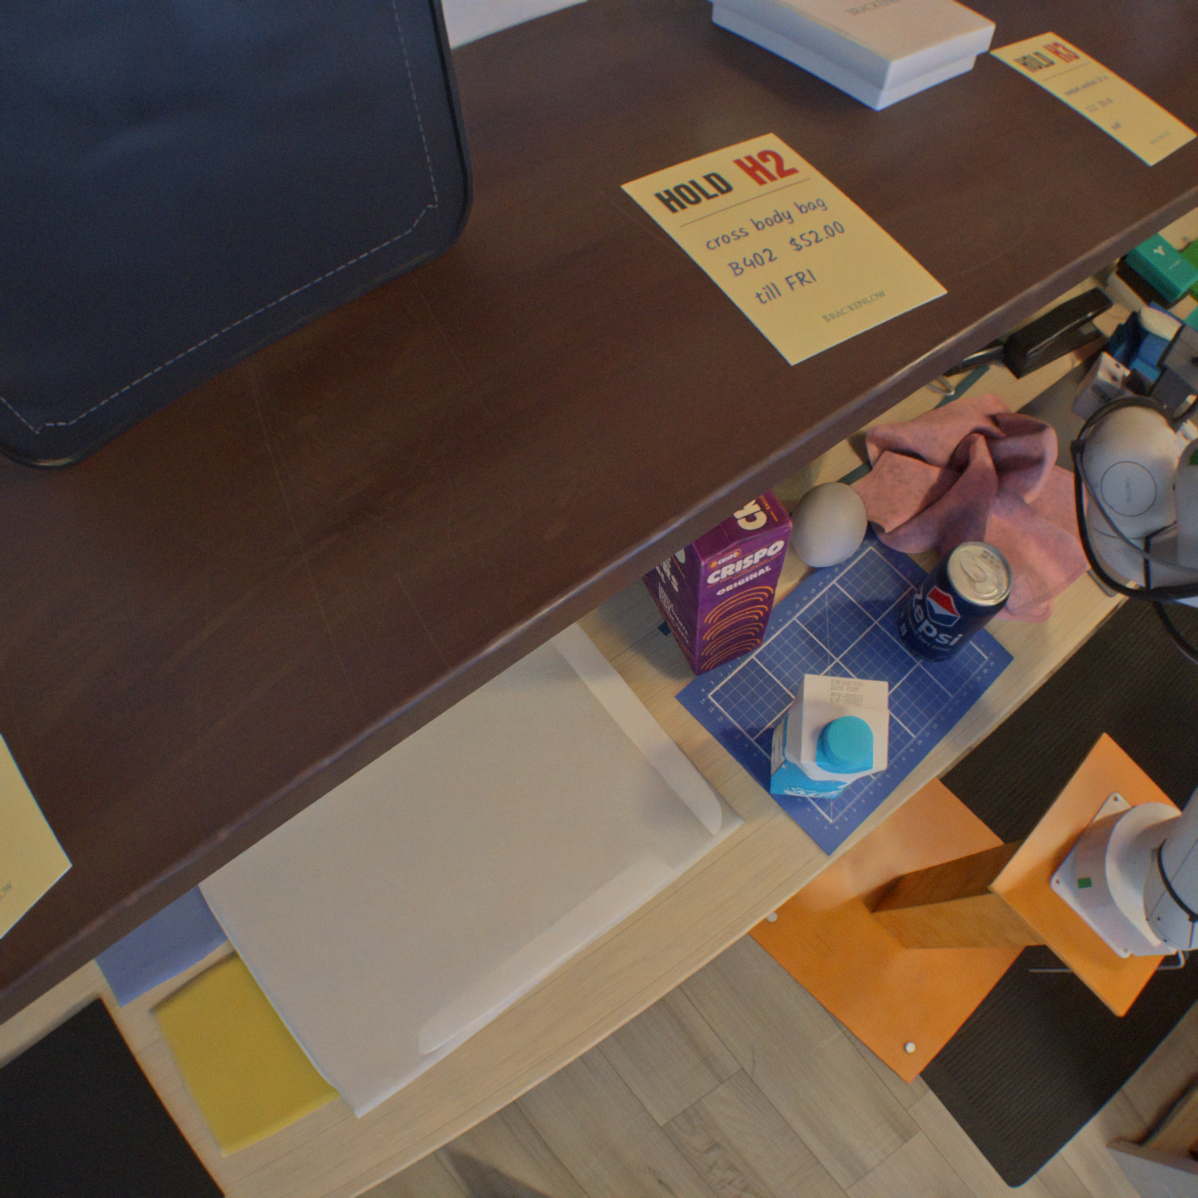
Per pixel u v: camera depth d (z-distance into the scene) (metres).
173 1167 0.552
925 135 0.297
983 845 1.490
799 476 0.728
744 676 0.687
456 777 0.656
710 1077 1.384
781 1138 1.340
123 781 0.215
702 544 0.494
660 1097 1.375
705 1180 1.319
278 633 0.228
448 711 0.674
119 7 0.136
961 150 0.294
